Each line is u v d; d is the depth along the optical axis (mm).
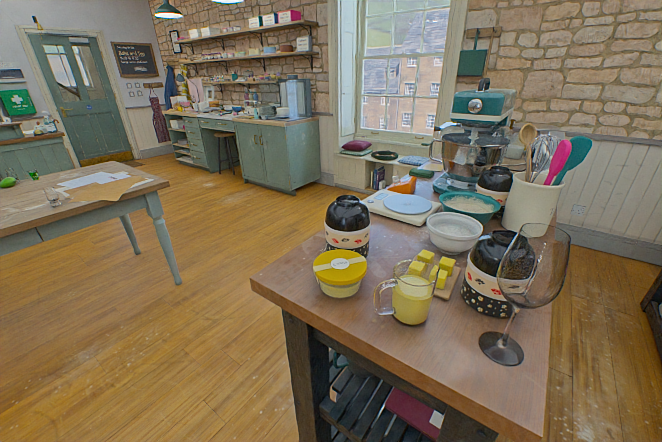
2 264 2364
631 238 2263
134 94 5117
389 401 854
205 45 4475
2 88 3812
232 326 1750
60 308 1895
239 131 3702
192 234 2786
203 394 1370
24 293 2032
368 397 890
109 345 1627
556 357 1512
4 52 3737
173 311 1867
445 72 2602
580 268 2201
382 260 717
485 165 974
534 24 2168
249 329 1727
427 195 1093
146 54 5089
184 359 1544
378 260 717
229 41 4125
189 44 4695
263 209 3283
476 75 2437
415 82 3176
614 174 2185
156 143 5599
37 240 1389
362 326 530
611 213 2286
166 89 5256
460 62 2458
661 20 1790
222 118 3780
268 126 3344
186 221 3041
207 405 1323
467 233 732
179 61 4624
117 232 2845
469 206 856
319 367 825
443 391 433
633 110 2029
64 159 2938
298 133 3387
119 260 2402
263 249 2526
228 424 1248
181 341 1652
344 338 532
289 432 1217
